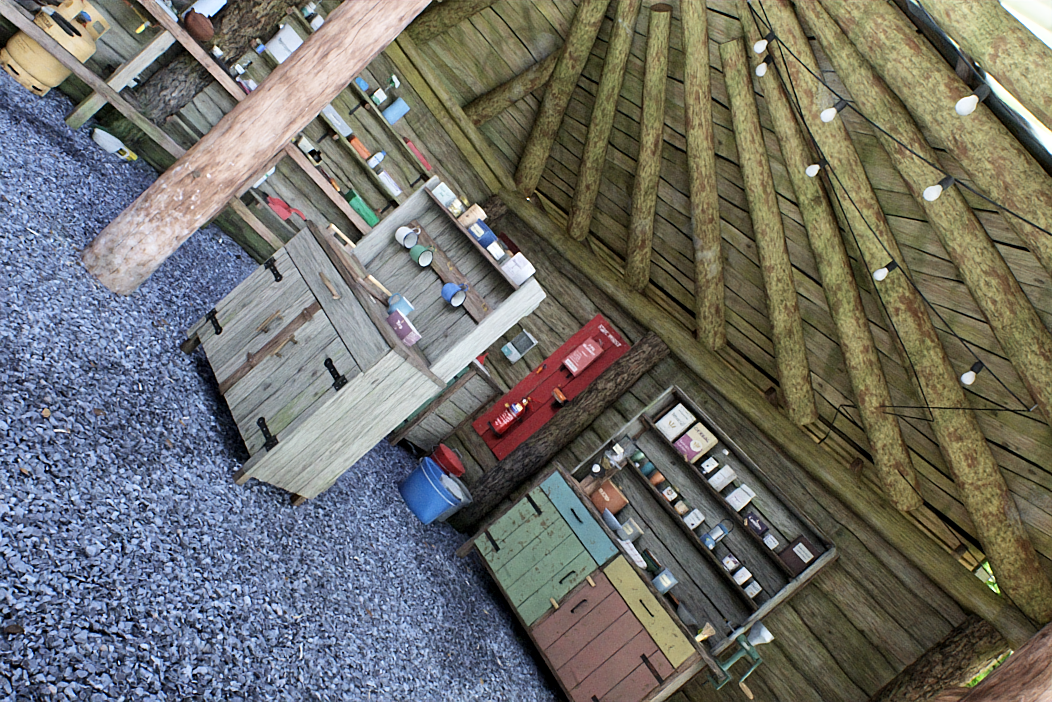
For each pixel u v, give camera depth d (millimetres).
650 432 4732
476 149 5689
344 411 2767
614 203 5187
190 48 4213
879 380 3673
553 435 4813
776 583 4044
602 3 4081
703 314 4570
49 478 1893
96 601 1730
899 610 3779
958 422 3290
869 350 3635
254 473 2716
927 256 3176
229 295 3183
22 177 3110
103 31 4138
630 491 4614
